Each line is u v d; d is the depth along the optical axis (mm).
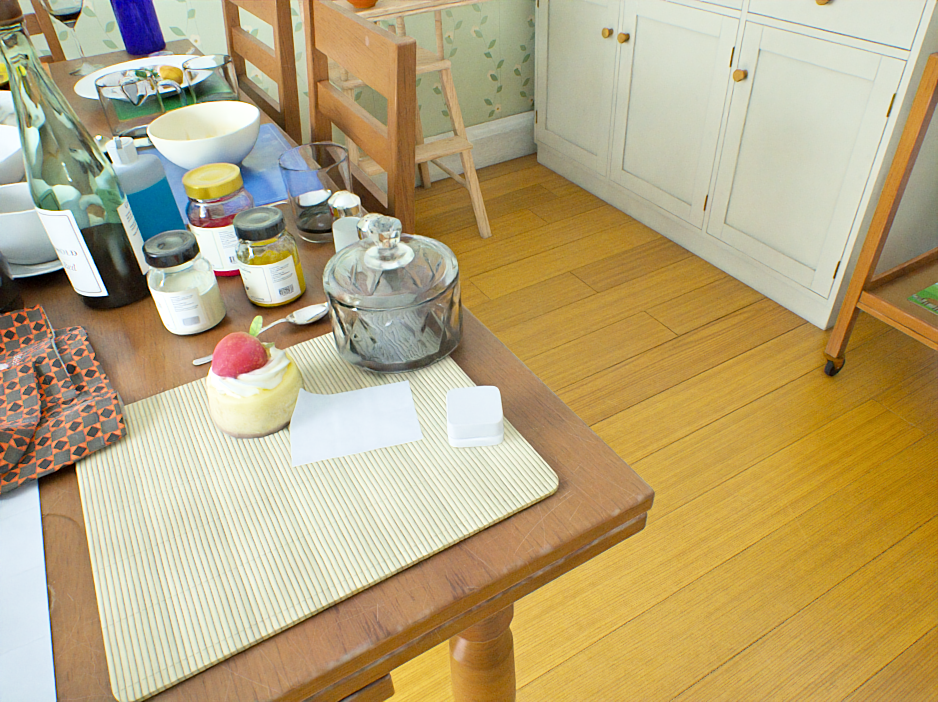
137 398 603
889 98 1454
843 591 1238
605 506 487
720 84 1829
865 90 1502
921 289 1535
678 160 2073
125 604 438
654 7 1935
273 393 536
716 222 2015
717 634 1187
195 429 561
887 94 1455
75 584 457
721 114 1861
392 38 832
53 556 476
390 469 517
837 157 1616
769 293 1948
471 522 475
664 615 1220
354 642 416
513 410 568
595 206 2442
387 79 857
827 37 1527
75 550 479
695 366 1741
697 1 1799
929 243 1853
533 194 2539
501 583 453
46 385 608
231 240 723
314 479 513
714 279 2044
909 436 1520
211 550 468
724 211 1973
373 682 447
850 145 1577
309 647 415
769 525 1357
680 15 1864
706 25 1801
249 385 528
